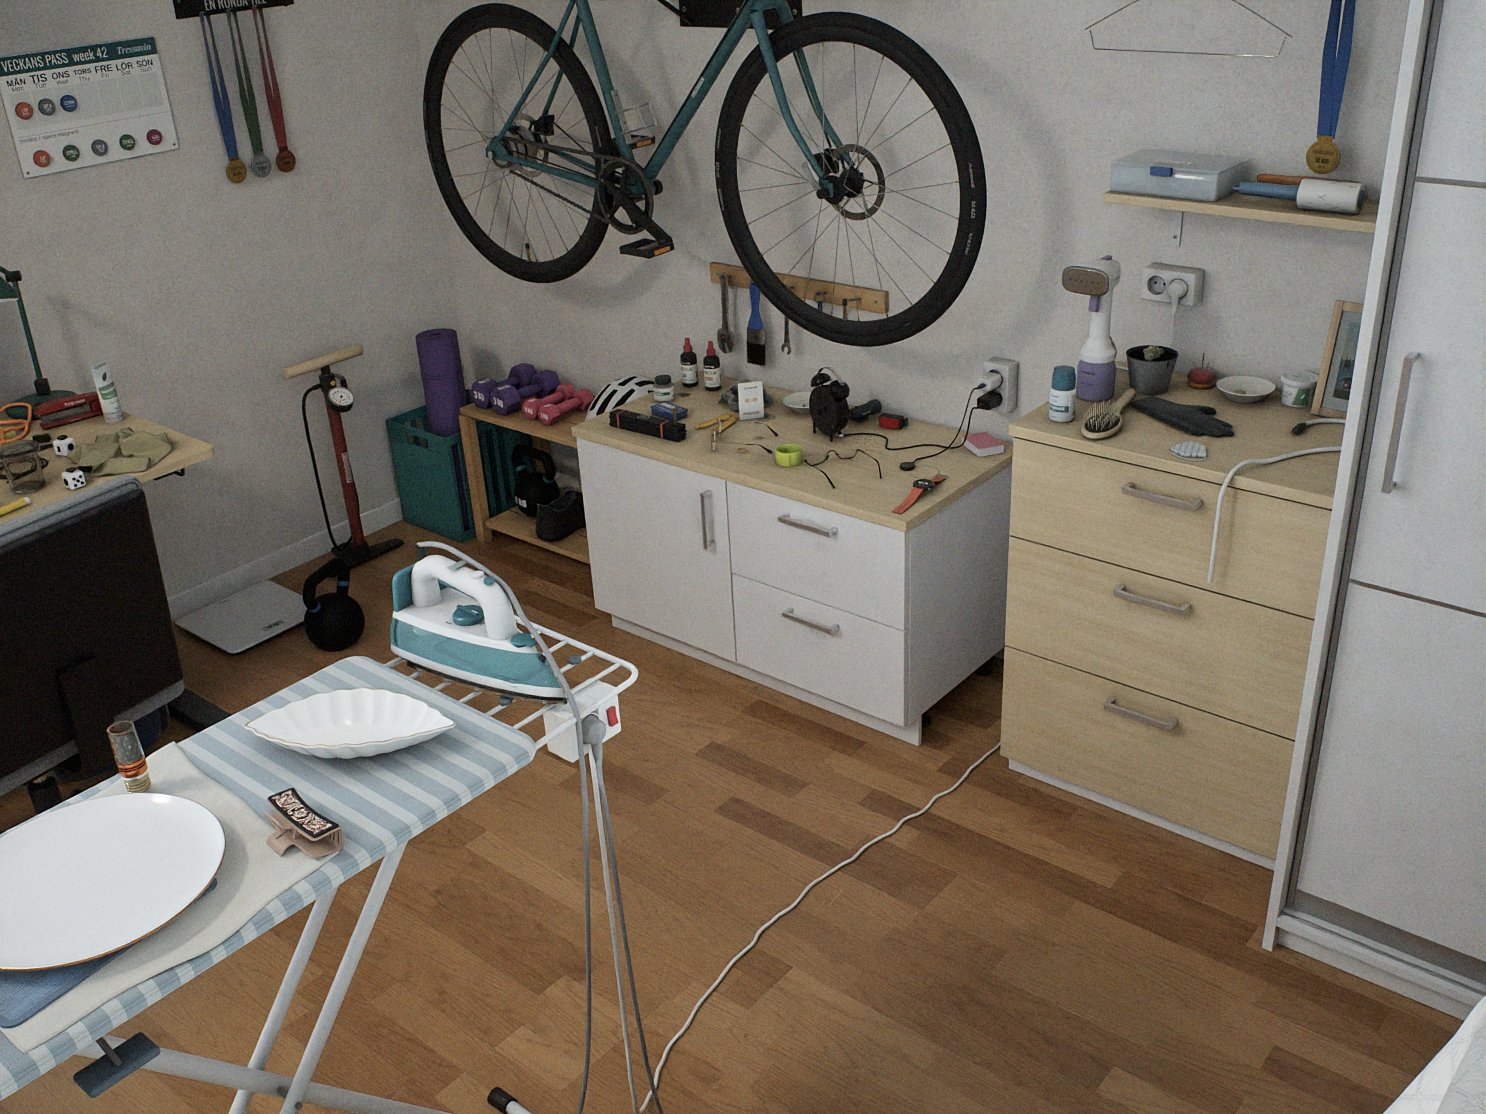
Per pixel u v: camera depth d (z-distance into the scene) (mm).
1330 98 2401
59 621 2315
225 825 1474
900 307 3221
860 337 2994
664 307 3717
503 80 3782
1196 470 2388
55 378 3388
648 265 3695
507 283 4099
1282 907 2451
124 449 2916
